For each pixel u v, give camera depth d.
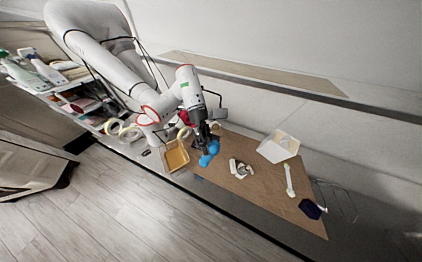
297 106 0.523
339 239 0.400
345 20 0.476
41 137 1.124
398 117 0.403
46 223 0.998
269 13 0.544
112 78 0.289
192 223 1.067
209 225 1.067
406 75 0.519
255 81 0.508
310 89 0.480
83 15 0.291
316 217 0.409
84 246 0.920
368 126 0.468
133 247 0.935
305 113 0.533
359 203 0.487
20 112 0.961
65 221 1.016
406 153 0.488
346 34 0.501
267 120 0.656
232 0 0.562
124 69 0.295
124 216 1.067
